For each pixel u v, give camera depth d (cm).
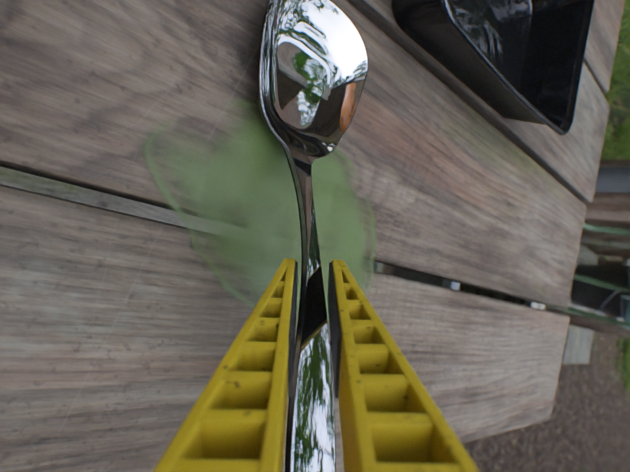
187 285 15.9
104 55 13.2
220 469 6.7
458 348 30.2
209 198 16.0
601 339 357.2
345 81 19.3
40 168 12.5
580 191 43.9
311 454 13.0
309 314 14.2
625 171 75.5
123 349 14.6
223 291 17.0
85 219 13.4
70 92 12.7
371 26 20.9
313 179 19.3
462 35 19.4
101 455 14.5
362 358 10.0
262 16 16.8
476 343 32.0
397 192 23.7
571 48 29.8
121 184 14.0
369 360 10.0
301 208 15.7
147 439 15.5
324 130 18.6
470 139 28.2
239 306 17.6
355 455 7.3
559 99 29.8
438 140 25.8
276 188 18.0
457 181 27.7
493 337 33.8
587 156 44.0
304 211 15.5
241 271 17.3
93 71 13.1
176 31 14.6
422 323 26.8
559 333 44.2
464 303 30.1
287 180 18.3
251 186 17.1
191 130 15.4
